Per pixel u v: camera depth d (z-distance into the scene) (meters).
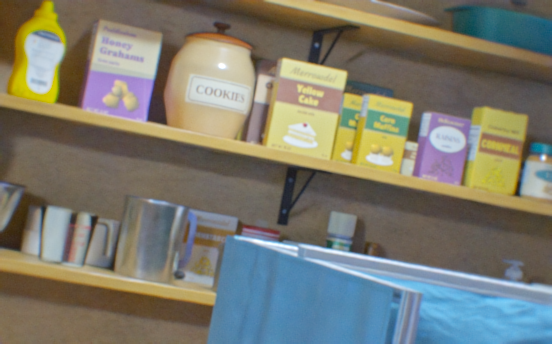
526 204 2.993
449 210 3.270
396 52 3.218
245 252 2.275
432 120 2.977
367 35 3.052
